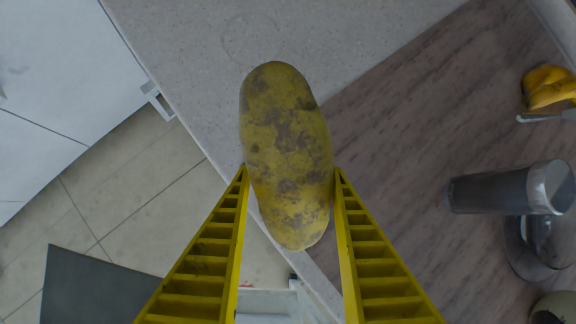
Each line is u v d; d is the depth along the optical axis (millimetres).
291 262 344
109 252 1127
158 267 1150
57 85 670
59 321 1047
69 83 703
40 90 632
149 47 350
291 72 159
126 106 1039
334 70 378
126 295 1112
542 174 226
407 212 368
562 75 403
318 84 373
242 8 372
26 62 529
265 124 155
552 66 402
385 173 370
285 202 161
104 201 1149
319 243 349
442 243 370
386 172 370
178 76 351
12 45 469
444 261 368
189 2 364
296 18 380
